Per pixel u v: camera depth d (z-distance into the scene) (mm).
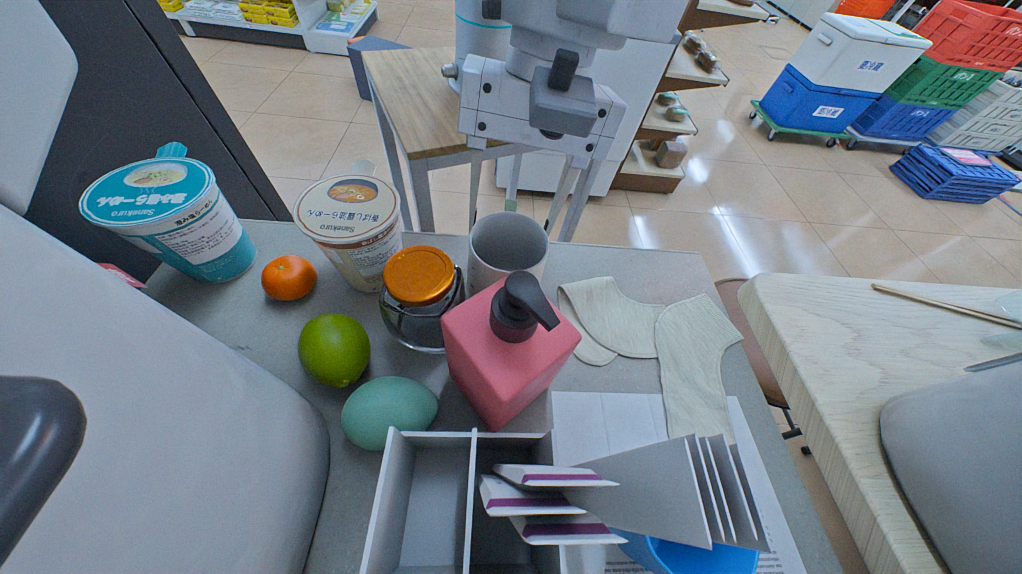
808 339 345
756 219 1980
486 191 1846
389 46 2087
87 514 95
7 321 81
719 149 2427
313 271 356
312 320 288
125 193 281
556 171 1710
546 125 178
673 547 249
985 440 221
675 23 209
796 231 1956
